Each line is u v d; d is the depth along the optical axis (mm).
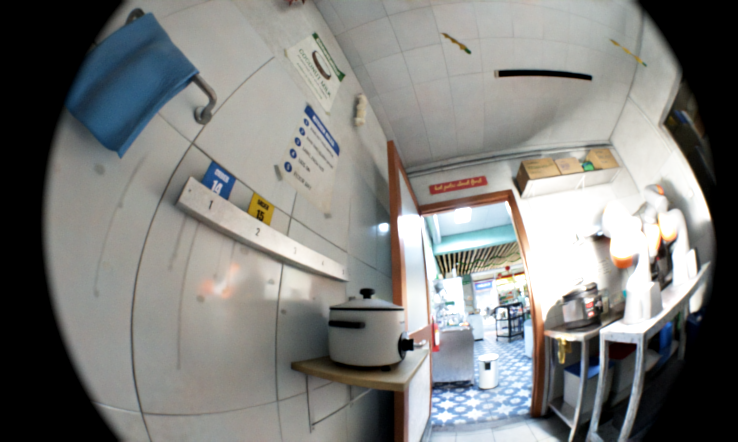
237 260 302
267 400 249
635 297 288
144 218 136
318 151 635
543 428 507
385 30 905
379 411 658
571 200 1323
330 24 837
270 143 422
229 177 281
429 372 1179
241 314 280
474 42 908
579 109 1105
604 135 1223
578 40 502
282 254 380
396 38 961
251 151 363
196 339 178
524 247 1385
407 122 1659
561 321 992
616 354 411
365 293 491
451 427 988
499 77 1127
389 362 360
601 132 1210
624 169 1035
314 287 508
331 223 656
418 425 697
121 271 87
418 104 1479
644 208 677
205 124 241
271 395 264
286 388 307
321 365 364
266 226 350
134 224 119
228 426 141
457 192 1851
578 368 610
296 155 518
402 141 1872
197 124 225
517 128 1567
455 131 1719
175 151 188
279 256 387
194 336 177
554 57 772
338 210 717
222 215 256
